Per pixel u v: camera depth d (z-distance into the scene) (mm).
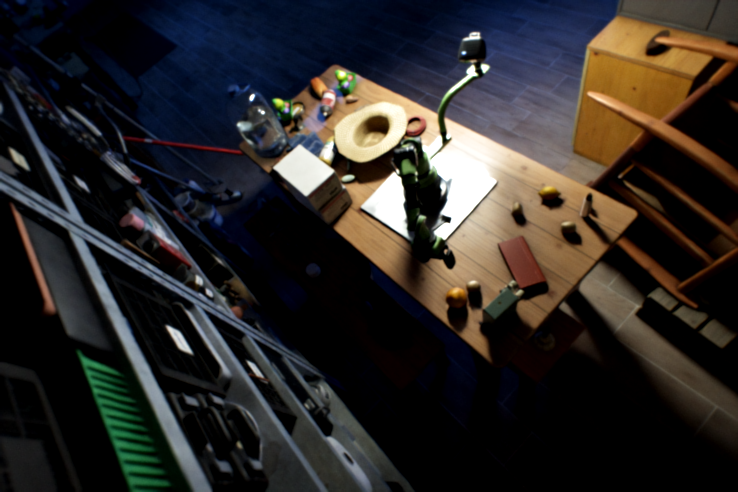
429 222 1619
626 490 1649
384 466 1620
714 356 1659
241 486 672
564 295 1341
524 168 1626
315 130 2110
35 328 563
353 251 2418
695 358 1777
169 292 1100
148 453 506
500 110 2826
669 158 1531
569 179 1543
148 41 5024
